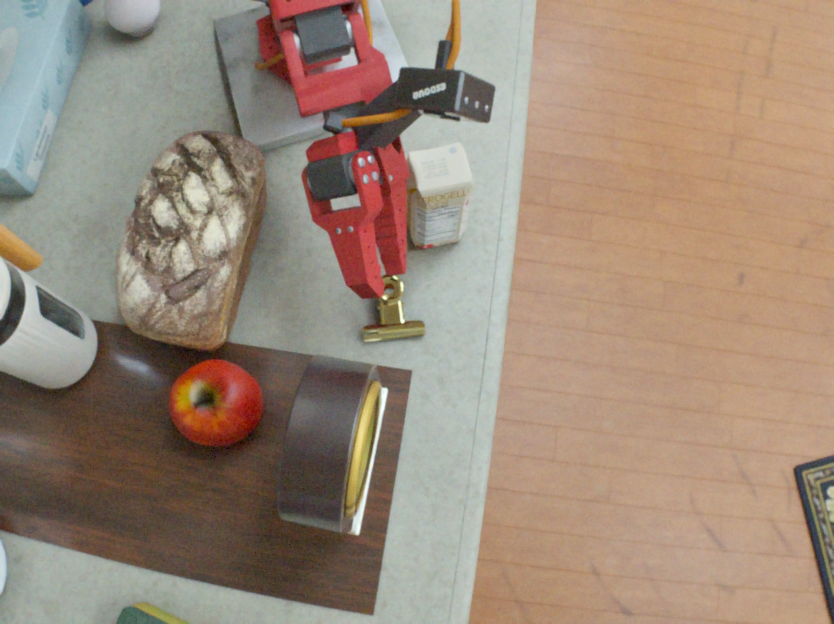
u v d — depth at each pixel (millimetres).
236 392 449
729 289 1470
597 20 1732
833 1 1763
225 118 591
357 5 379
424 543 470
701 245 1507
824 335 1428
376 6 611
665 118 1624
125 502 481
